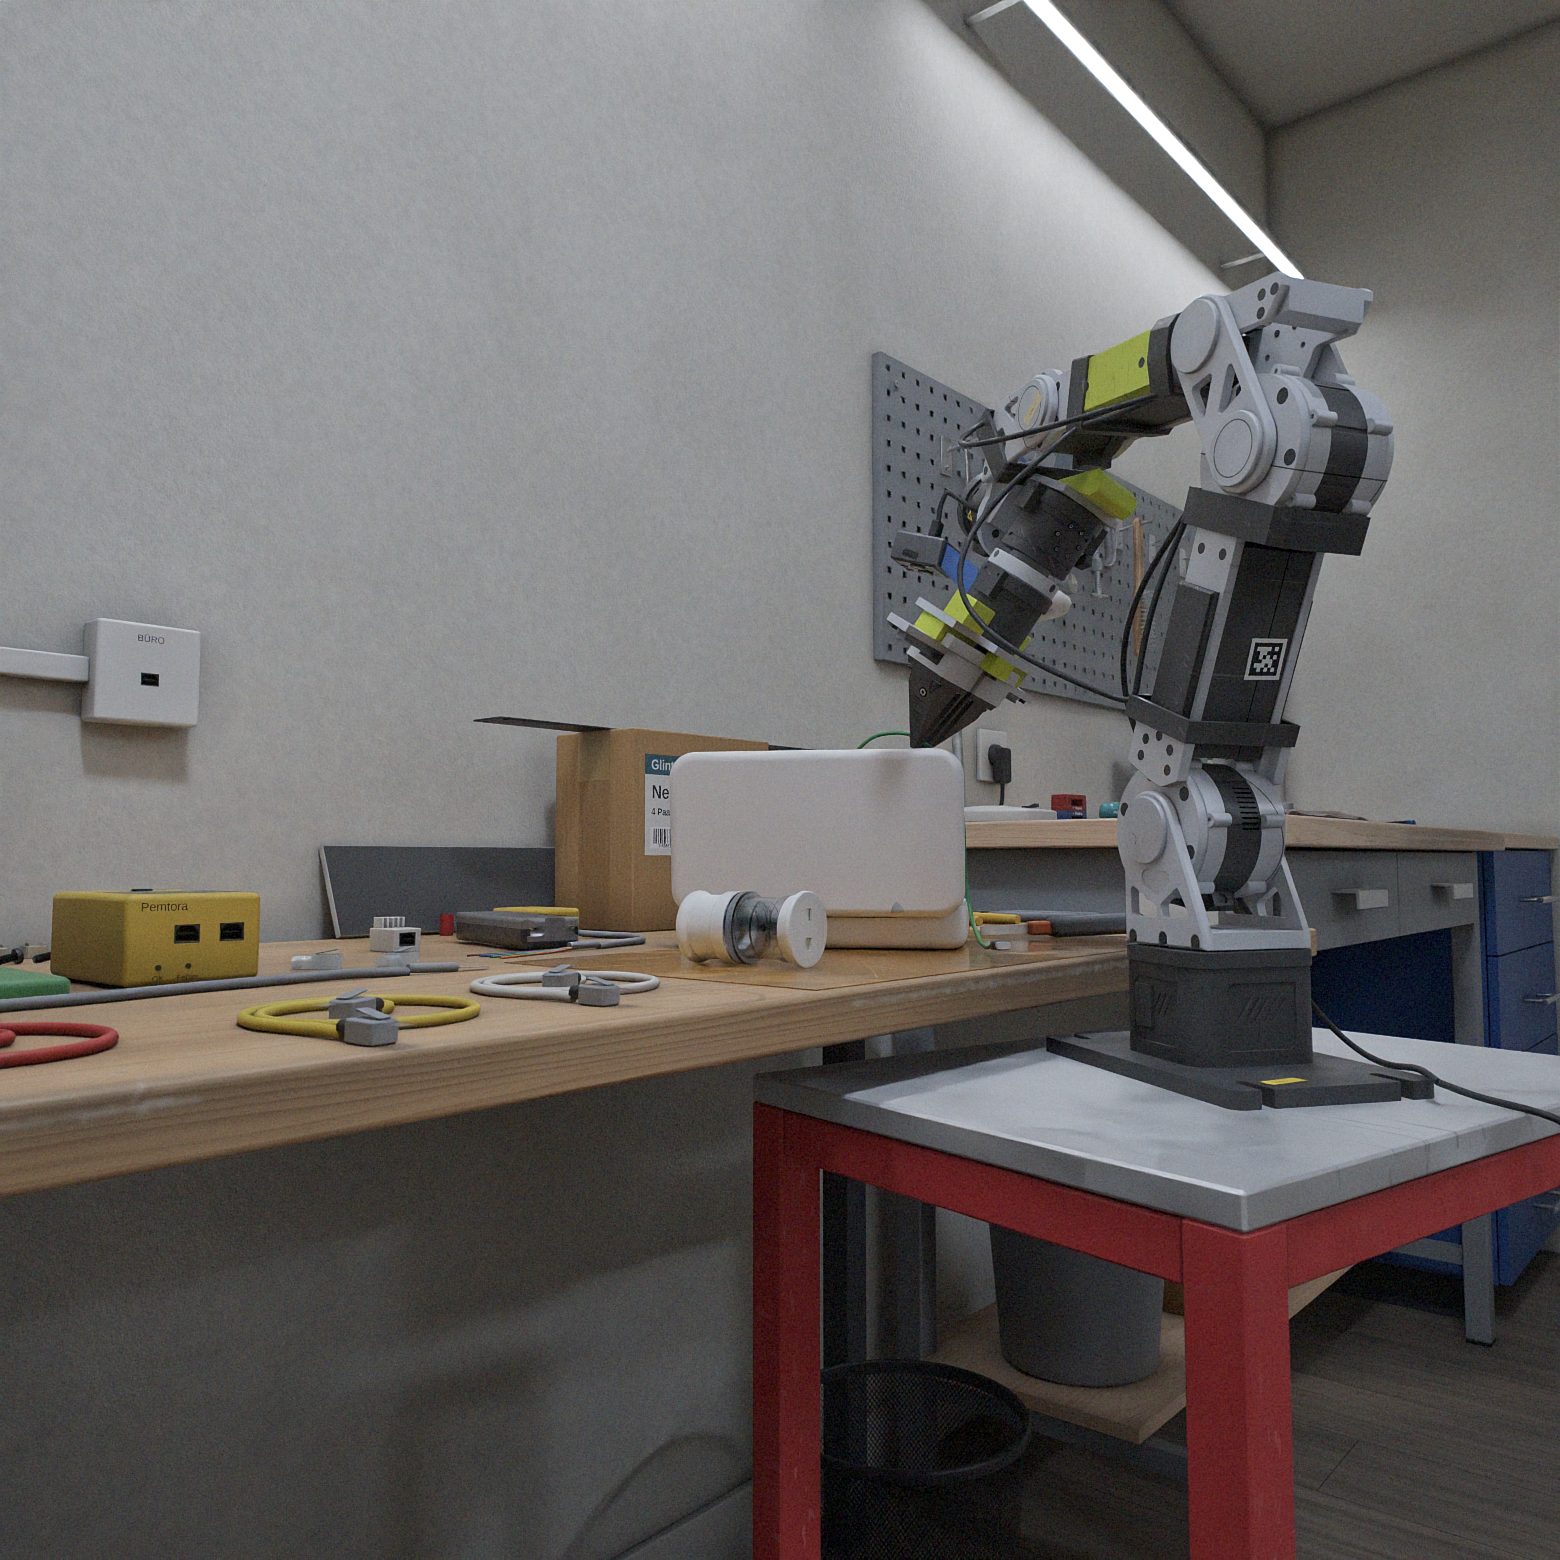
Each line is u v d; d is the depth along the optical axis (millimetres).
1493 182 2853
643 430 1453
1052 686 2154
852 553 1756
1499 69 2857
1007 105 2161
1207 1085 646
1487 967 2267
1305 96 3061
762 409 1620
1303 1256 497
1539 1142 633
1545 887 2638
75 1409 947
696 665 1503
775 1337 706
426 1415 1176
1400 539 2944
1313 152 3126
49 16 978
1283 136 3178
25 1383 922
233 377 1079
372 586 1173
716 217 1568
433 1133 1196
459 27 1279
